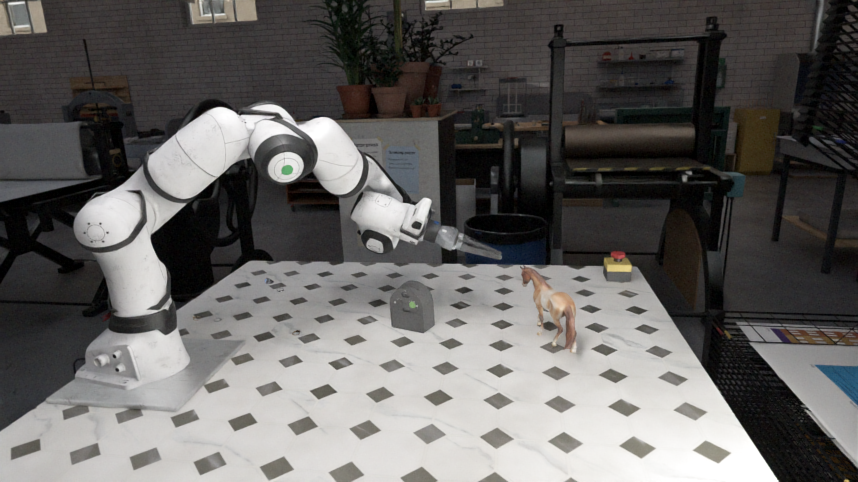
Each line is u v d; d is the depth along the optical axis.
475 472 0.850
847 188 6.700
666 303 3.520
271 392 1.094
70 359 3.054
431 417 0.994
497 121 7.843
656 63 7.934
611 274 1.613
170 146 1.033
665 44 7.847
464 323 1.376
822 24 7.378
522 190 3.419
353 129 3.460
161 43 9.060
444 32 8.290
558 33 3.312
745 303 3.478
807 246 4.556
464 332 1.327
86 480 0.863
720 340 1.822
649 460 0.863
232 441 0.946
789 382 1.474
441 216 3.572
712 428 0.936
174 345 1.160
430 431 0.954
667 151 3.417
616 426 0.950
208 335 1.359
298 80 8.858
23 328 3.485
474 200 4.474
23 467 0.899
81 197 3.518
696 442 0.902
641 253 4.284
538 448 0.901
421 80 3.655
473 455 0.889
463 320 1.393
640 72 8.002
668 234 3.950
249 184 4.210
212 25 8.999
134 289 1.083
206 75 9.086
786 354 1.621
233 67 8.974
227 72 9.014
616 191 3.510
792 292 3.624
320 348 1.271
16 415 2.534
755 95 7.840
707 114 3.313
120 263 1.044
